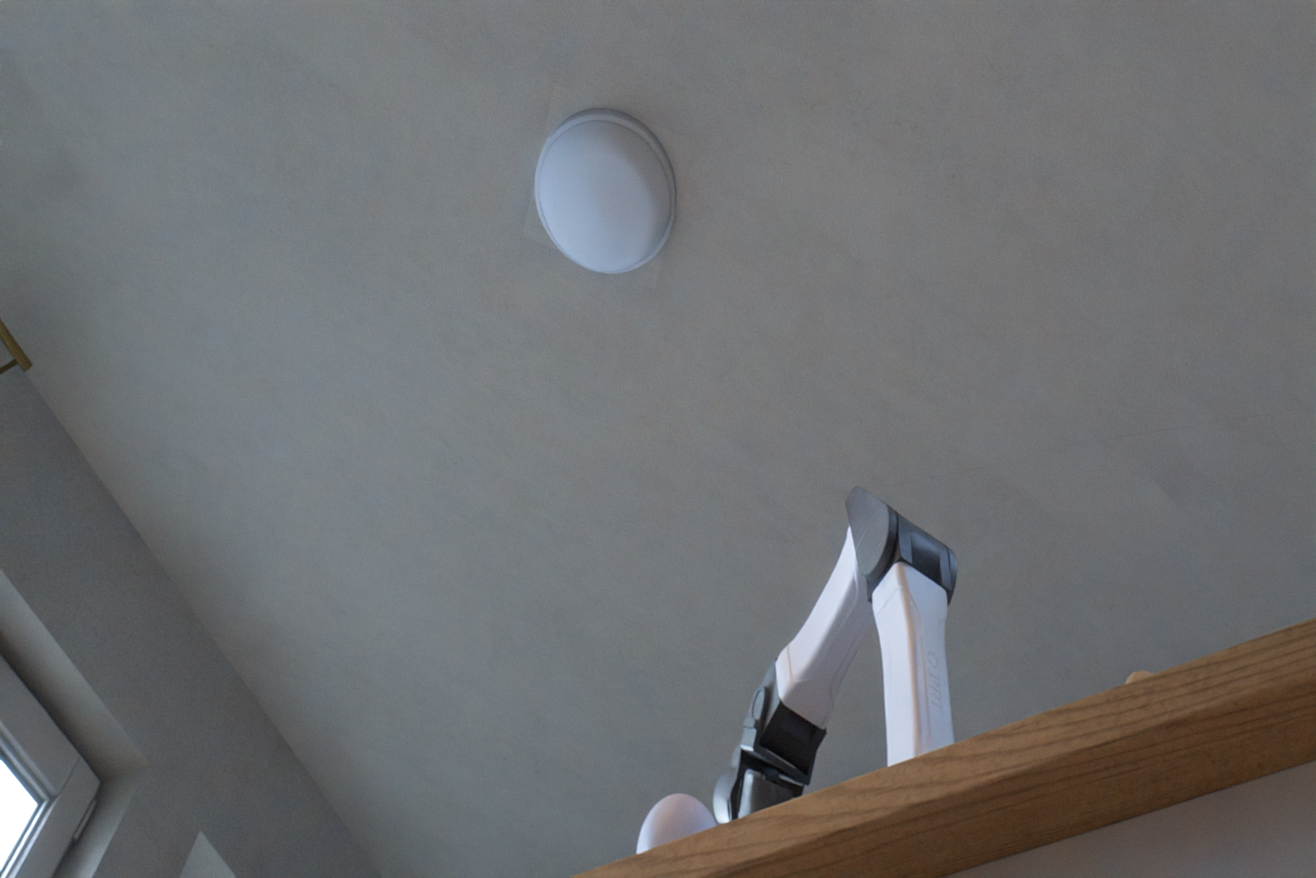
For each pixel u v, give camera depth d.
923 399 2.792
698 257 2.712
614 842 3.487
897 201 2.605
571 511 3.034
